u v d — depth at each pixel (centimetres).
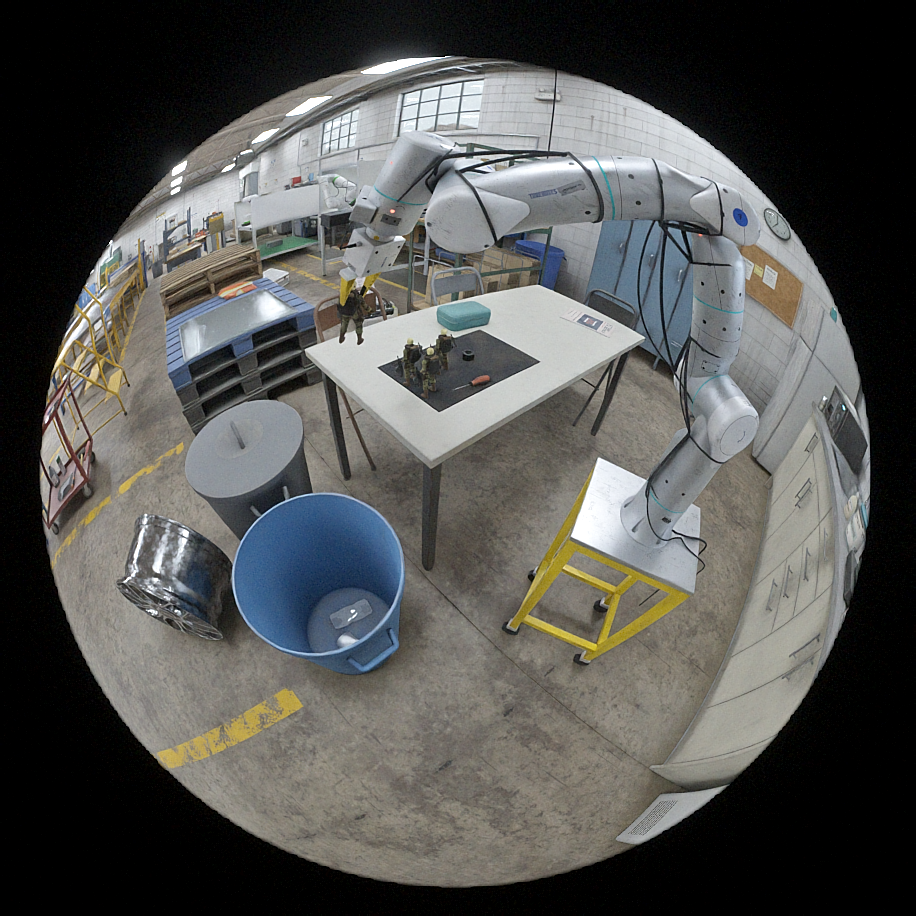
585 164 26.9
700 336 46.9
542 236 343.1
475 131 290.0
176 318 196.5
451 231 36.2
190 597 88.5
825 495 88.5
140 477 159.6
